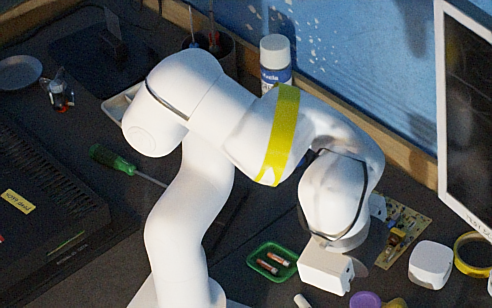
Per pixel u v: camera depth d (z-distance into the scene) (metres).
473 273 1.693
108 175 1.930
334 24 1.873
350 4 1.808
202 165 1.493
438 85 1.092
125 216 1.823
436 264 1.667
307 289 1.706
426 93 1.773
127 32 2.227
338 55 1.912
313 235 1.305
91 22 2.283
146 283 1.623
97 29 2.242
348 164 1.244
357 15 1.808
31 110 2.079
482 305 1.656
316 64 1.980
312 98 1.269
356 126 1.273
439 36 1.040
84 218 1.764
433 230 1.781
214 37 1.994
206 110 1.231
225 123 1.231
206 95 1.230
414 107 1.818
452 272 1.711
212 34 1.989
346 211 1.234
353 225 1.257
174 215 1.439
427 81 1.754
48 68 2.174
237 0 2.075
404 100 1.830
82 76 2.128
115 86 2.097
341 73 1.933
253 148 1.230
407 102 1.826
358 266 1.310
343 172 1.234
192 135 1.469
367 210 1.283
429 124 1.810
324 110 1.264
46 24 2.281
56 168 1.856
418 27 1.701
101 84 2.105
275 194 1.867
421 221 1.794
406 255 1.744
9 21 2.259
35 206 1.789
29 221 1.764
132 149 1.977
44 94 2.113
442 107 1.109
